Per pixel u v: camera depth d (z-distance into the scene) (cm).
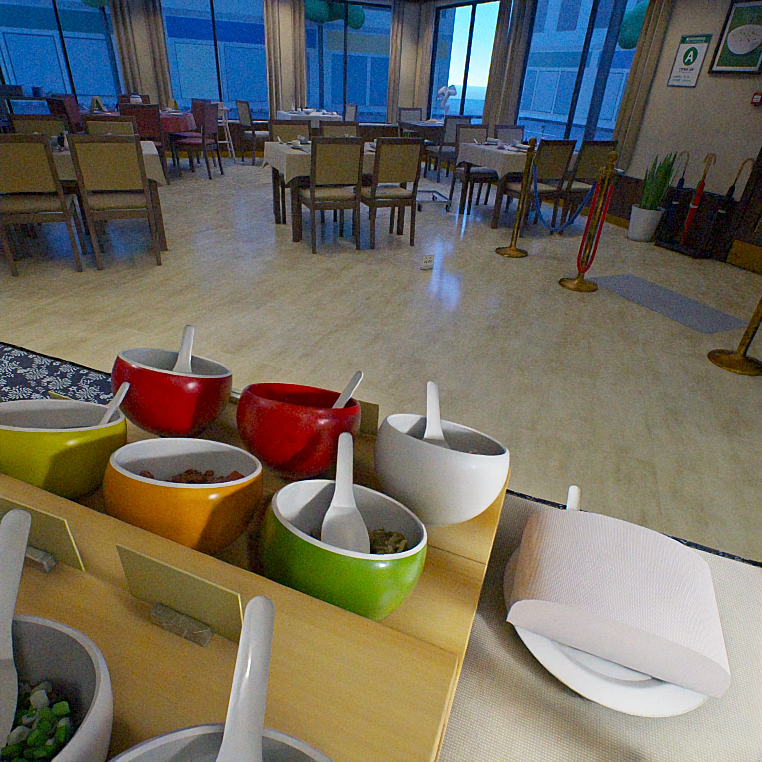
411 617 44.4
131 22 736.1
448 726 45.8
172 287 354.5
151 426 58.2
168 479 52.5
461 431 58.2
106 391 89.3
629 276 425.9
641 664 48.5
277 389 62.2
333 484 47.9
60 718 22.8
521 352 296.3
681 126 500.0
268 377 257.6
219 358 271.8
